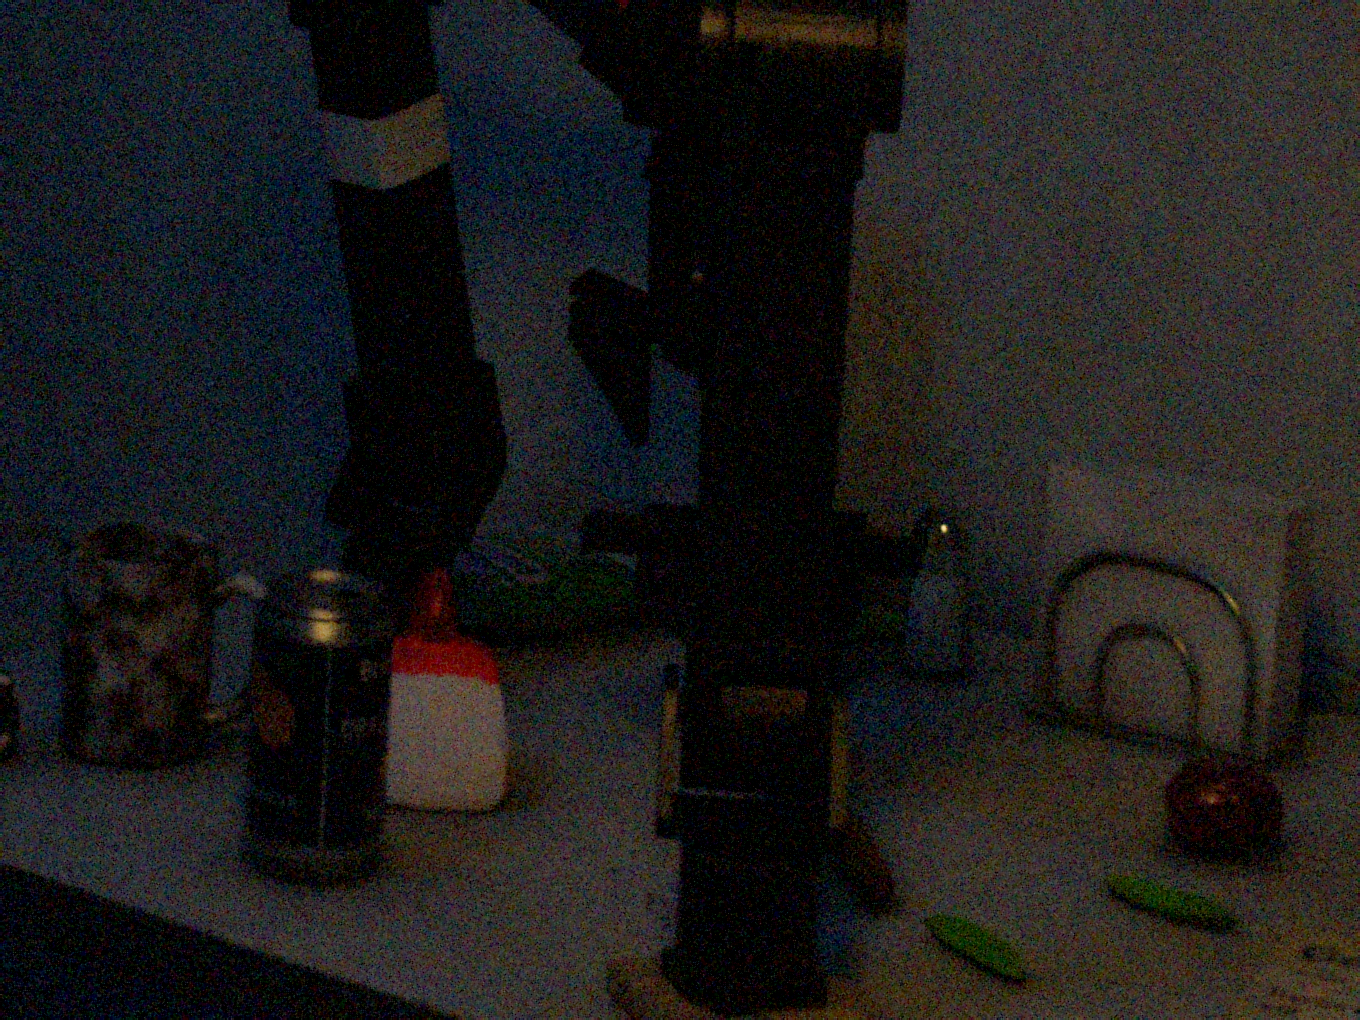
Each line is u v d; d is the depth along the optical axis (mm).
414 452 2051
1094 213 2257
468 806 1884
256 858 1782
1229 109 2204
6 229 2764
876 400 2349
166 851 1801
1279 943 1757
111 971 1785
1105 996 1691
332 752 1757
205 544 1960
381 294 2044
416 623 1916
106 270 2709
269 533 2634
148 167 2682
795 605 1607
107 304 2710
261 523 2638
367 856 1775
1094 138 2255
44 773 1901
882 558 1924
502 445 2086
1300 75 2177
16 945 1820
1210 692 2051
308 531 2614
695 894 1611
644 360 2307
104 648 1910
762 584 1605
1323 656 2184
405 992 1645
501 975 1672
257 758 1772
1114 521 2083
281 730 1760
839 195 1571
